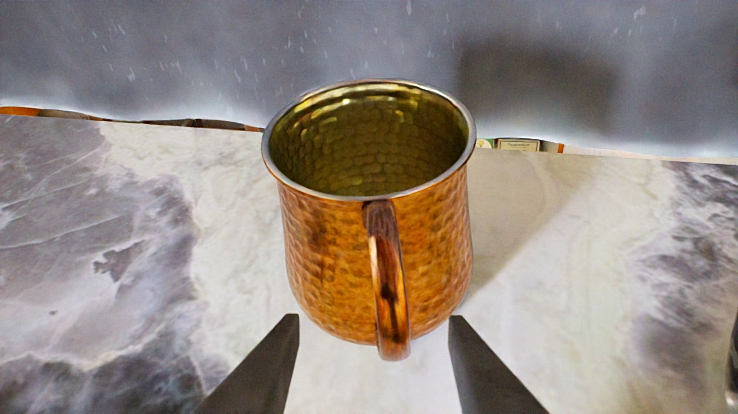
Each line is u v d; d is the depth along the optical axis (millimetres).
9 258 347
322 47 390
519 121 394
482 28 351
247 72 403
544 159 383
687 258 313
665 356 270
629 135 375
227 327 299
